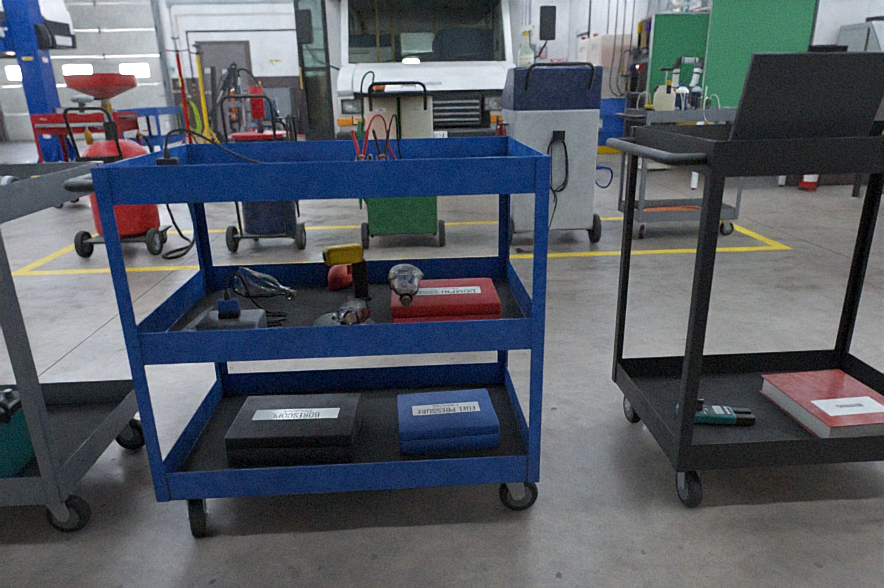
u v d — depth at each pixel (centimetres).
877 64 123.1
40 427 133.9
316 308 160.7
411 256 388.1
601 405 204.2
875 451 149.3
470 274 181.4
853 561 136.2
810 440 147.2
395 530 148.5
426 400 168.7
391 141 167.9
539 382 136.4
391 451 157.7
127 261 389.8
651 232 437.6
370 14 1267.0
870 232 182.0
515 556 139.6
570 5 1398.5
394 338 131.5
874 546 140.4
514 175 121.9
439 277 181.1
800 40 568.6
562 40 1421.3
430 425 156.2
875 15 565.3
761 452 147.5
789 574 133.0
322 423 156.2
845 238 410.5
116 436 167.4
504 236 178.6
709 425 166.7
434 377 191.4
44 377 232.5
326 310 159.1
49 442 136.5
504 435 163.9
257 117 392.4
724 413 166.8
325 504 158.3
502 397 183.8
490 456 154.7
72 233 470.9
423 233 407.9
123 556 142.0
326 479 141.6
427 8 1269.6
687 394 140.7
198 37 1374.9
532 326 132.0
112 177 117.5
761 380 191.0
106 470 174.4
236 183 119.2
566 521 150.4
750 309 286.9
